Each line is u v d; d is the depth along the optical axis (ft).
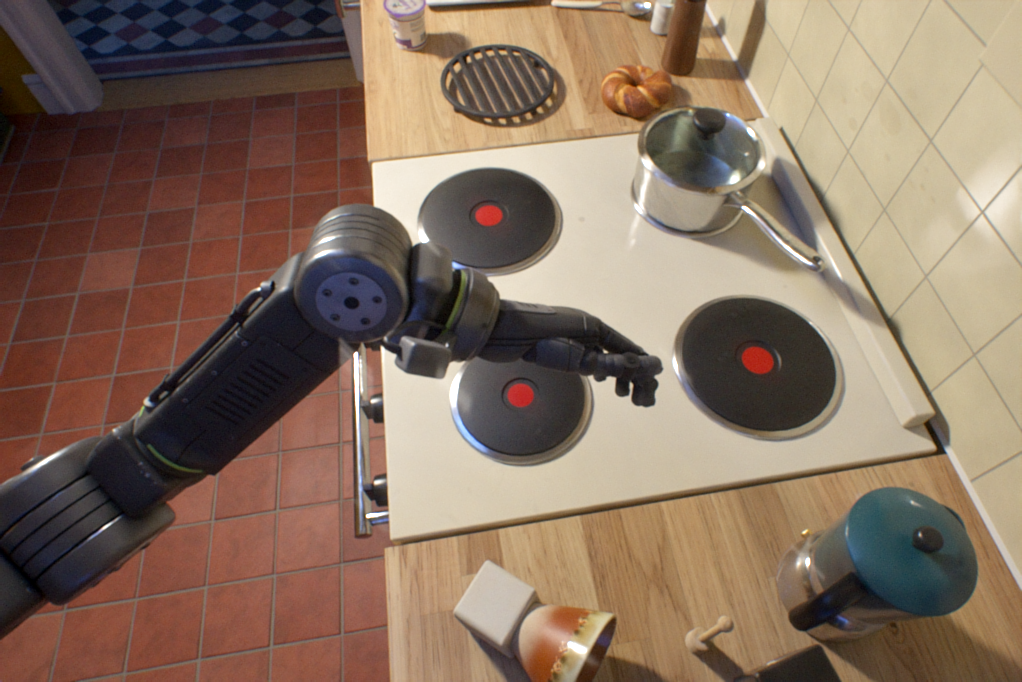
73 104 7.603
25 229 6.699
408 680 1.860
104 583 4.830
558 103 3.240
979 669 1.885
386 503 2.297
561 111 3.208
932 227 2.181
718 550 2.063
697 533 2.092
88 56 8.262
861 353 2.456
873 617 1.624
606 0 3.737
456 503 2.133
